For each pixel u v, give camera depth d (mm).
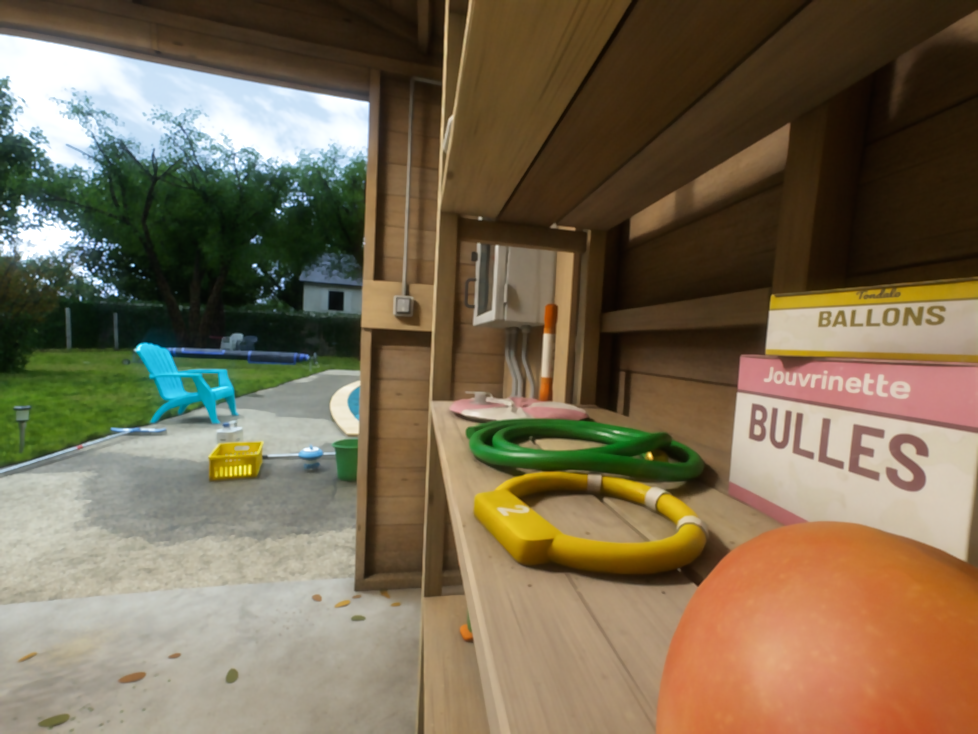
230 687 1199
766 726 53
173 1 1431
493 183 600
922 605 52
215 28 1418
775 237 482
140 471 2966
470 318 1710
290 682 1221
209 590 1631
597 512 275
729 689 59
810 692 52
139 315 19781
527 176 570
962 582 54
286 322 21115
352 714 1128
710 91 370
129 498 2494
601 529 249
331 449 3789
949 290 202
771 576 65
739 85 358
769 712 54
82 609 1511
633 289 800
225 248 16097
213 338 18655
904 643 50
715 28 299
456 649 666
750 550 75
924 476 193
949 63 336
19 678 1223
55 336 17488
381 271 1628
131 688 1193
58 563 1807
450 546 1774
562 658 143
